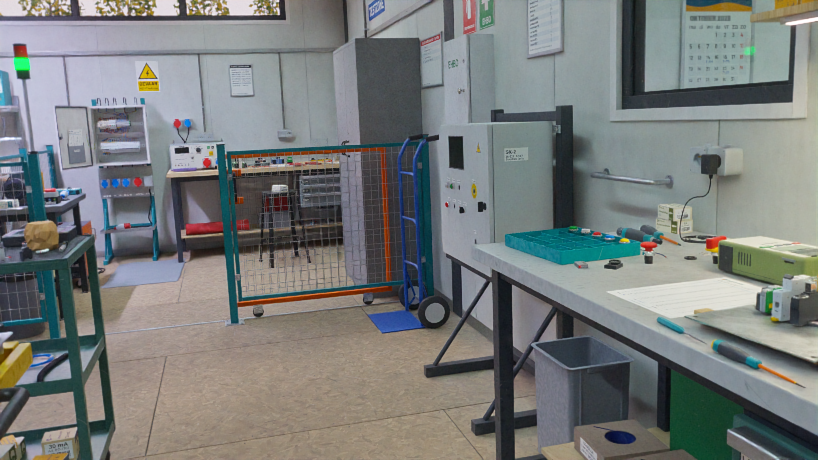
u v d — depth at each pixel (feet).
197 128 22.914
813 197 5.506
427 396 10.262
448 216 10.338
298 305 15.687
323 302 15.857
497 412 6.740
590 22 8.497
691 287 4.717
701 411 6.226
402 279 16.123
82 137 20.766
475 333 13.138
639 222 7.836
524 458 6.907
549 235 6.411
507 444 6.734
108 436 8.142
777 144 5.817
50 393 6.901
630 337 4.086
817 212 5.481
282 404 10.191
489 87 11.516
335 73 17.738
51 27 21.363
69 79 21.695
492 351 12.098
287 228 22.358
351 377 11.149
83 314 15.683
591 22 8.475
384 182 15.145
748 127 6.118
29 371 7.556
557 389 7.727
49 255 7.001
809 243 5.580
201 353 12.639
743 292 4.537
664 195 7.354
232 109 23.128
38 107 21.572
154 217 22.535
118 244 22.756
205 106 22.886
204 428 9.489
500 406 6.658
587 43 8.604
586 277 5.130
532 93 10.194
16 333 13.953
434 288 15.830
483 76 11.461
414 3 15.577
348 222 17.647
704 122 6.662
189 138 22.891
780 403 2.997
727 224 6.470
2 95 20.320
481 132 8.783
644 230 6.641
